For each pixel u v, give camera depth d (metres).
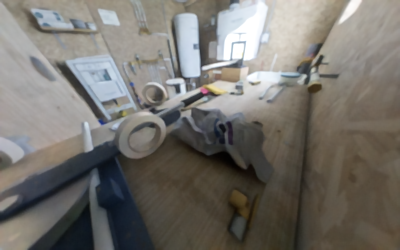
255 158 0.208
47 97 1.080
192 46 2.191
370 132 0.110
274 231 0.144
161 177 0.215
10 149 0.241
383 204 0.074
